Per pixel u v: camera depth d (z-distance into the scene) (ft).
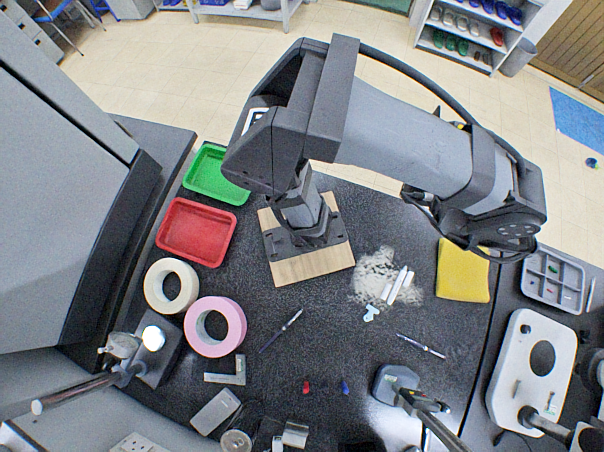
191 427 1.569
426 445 1.489
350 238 1.964
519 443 1.480
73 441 0.987
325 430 1.579
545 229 4.681
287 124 0.448
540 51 5.659
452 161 0.551
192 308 1.668
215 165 2.123
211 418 1.543
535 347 1.588
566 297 1.773
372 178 4.969
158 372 1.549
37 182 1.007
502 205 0.600
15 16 4.512
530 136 5.360
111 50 6.344
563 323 1.737
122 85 5.840
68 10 6.733
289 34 6.209
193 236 1.957
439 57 6.031
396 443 1.538
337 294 1.853
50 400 0.799
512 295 1.822
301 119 0.455
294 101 0.472
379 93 0.540
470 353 1.710
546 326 1.631
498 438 1.491
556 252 1.915
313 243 1.475
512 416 1.453
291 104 0.469
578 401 1.539
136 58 6.143
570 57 5.336
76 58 6.360
